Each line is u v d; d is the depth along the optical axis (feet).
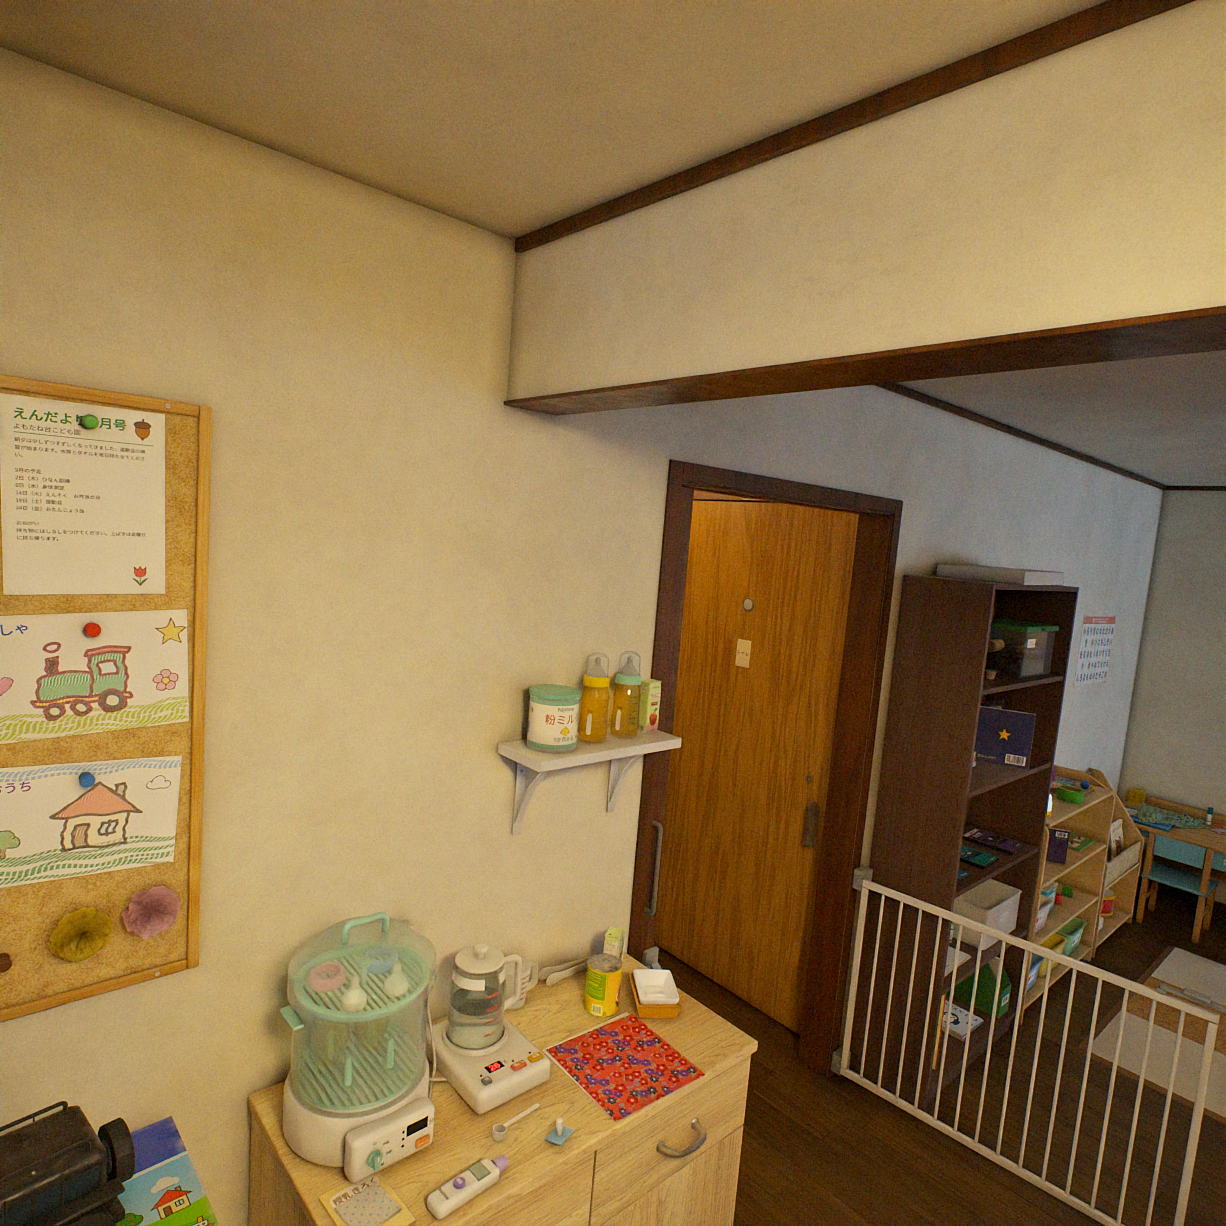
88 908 3.719
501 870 5.449
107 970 3.840
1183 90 2.307
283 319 4.021
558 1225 4.217
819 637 9.458
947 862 8.324
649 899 6.757
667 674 6.530
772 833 10.015
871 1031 9.015
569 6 2.645
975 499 9.634
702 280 3.724
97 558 3.584
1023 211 2.643
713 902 10.777
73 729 3.609
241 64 3.152
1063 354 2.772
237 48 3.044
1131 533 14.007
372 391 4.383
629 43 2.818
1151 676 15.177
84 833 3.694
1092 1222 7.322
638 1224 4.688
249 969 4.352
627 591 5.901
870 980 9.018
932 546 9.049
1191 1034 10.437
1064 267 2.551
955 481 9.217
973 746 8.127
